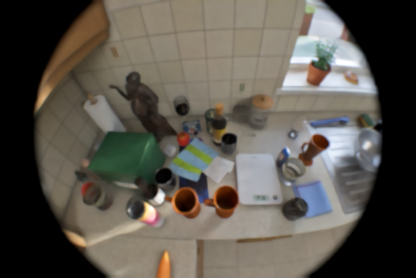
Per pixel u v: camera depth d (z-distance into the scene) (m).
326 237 1.145
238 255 1.148
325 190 0.576
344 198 0.542
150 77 0.696
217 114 0.601
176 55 0.617
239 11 0.490
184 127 0.759
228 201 0.543
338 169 0.629
